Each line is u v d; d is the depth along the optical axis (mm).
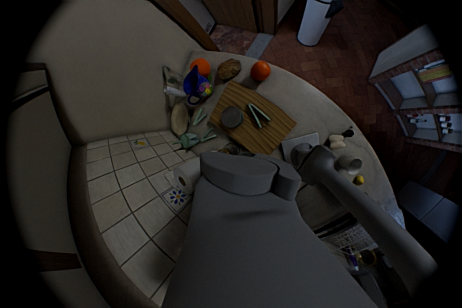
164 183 266
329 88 605
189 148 516
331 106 190
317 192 227
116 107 183
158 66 235
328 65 493
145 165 264
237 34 714
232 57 256
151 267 68
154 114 389
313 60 553
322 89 652
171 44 197
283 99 255
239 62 248
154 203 193
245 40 732
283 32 514
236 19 496
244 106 303
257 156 78
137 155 266
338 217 124
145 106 312
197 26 188
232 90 297
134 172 213
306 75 672
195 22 165
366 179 170
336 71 476
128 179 182
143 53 144
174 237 154
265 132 306
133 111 267
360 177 177
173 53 240
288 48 606
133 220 120
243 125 329
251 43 730
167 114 473
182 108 414
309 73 646
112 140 211
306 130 257
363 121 495
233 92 299
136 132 338
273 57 731
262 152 334
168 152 397
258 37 658
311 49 495
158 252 103
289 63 693
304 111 239
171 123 525
